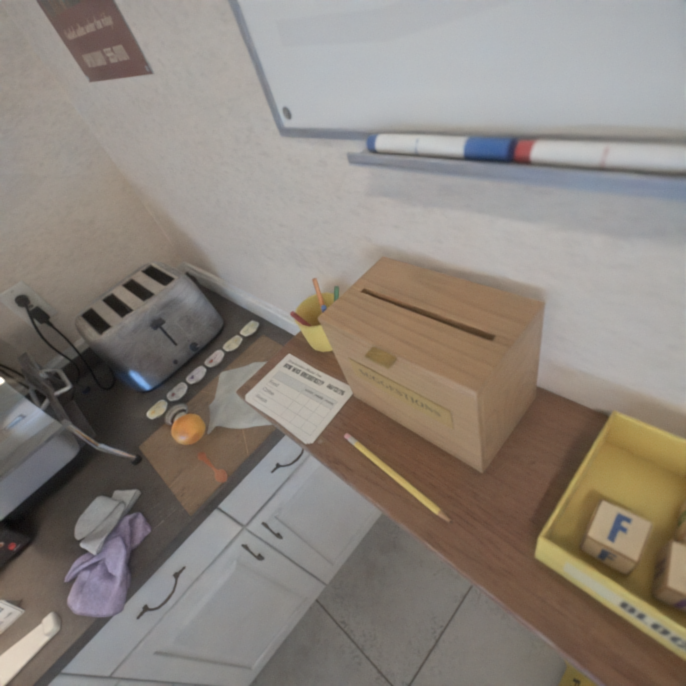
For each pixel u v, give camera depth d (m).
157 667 0.892
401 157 0.329
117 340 0.915
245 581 1.008
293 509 1.039
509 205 0.348
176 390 0.988
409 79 0.322
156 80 0.605
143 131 0.772
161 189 0.937
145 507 0.804
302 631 1.385
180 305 0.983
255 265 0.868
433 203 0.405
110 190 1.061
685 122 0.227
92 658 0.749
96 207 1.053
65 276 1.062
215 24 0.437
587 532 0.344
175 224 1.056
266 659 1.248
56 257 1.033
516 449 0.450
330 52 0.354
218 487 0.782
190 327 1.021
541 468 0.429
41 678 0.650
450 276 0.433
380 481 0.473
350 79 0.360
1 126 0.874
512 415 0.440
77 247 1.057
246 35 0.402
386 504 0.453
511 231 0.365
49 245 1.013
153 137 0.760
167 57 0.543
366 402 0.548
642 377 0.380
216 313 1.091
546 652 1.167
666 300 0.313
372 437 0.514
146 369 0.982
